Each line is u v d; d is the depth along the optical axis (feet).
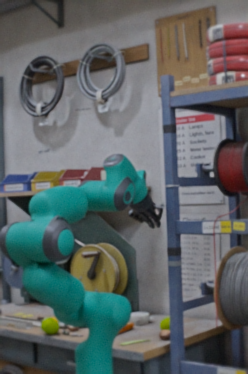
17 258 5.401
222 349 8.130
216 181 7.027
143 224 9.157
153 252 9.048
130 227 9.313
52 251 5.166
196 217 8.555
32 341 7.898
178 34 8.654
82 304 5.954
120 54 9.099
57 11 10.220
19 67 10.865
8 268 9.982
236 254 7.146
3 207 11.057
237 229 6.417
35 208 5.463
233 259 7.028
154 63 8.981
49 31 10.372
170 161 6.932
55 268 5.459
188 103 6.773
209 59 7.037
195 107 7.343
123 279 8.772
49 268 5.384
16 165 10.933
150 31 9.015
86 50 9.830
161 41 8.837
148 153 9.078
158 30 8.874
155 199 9.011
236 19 8.099
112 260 8.829
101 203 6.399
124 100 9.348
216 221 6.580
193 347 7.633
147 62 9.061
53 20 10.040
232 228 6.459
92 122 9.766
